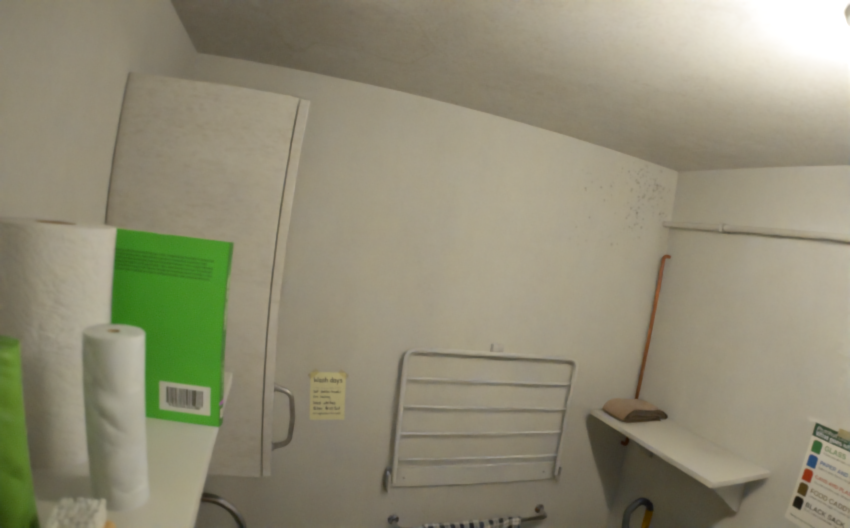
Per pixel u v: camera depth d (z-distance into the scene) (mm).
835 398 1217
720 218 1652
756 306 1491
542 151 1591
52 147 463
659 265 1888
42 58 385
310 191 1303
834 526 1156
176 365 509
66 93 467
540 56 963
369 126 1341
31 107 390
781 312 1405
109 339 311
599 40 837
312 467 1435
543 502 1847
